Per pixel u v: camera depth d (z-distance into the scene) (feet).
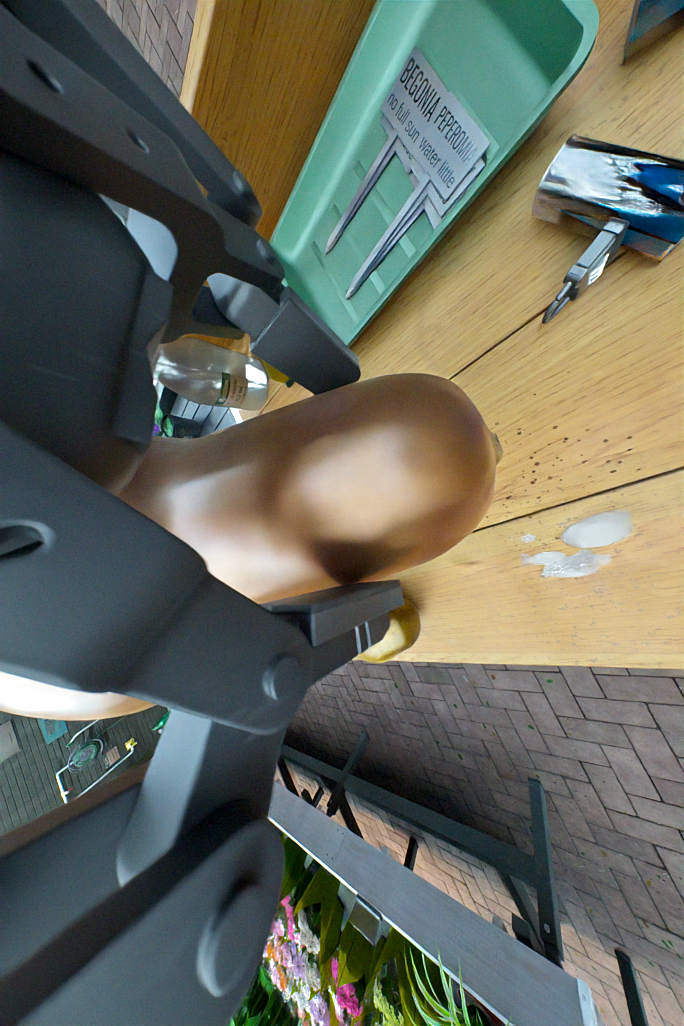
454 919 2.444
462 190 0.621
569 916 3.846
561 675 3.208
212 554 0.216
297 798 4.338
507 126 0.563
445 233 0.658
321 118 0.740
